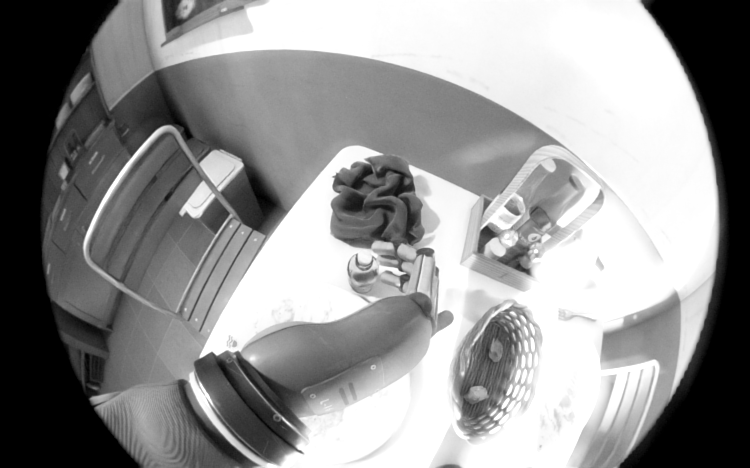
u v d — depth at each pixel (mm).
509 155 389
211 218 725
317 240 333
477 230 321
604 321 594
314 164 725
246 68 471
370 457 168
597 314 298
